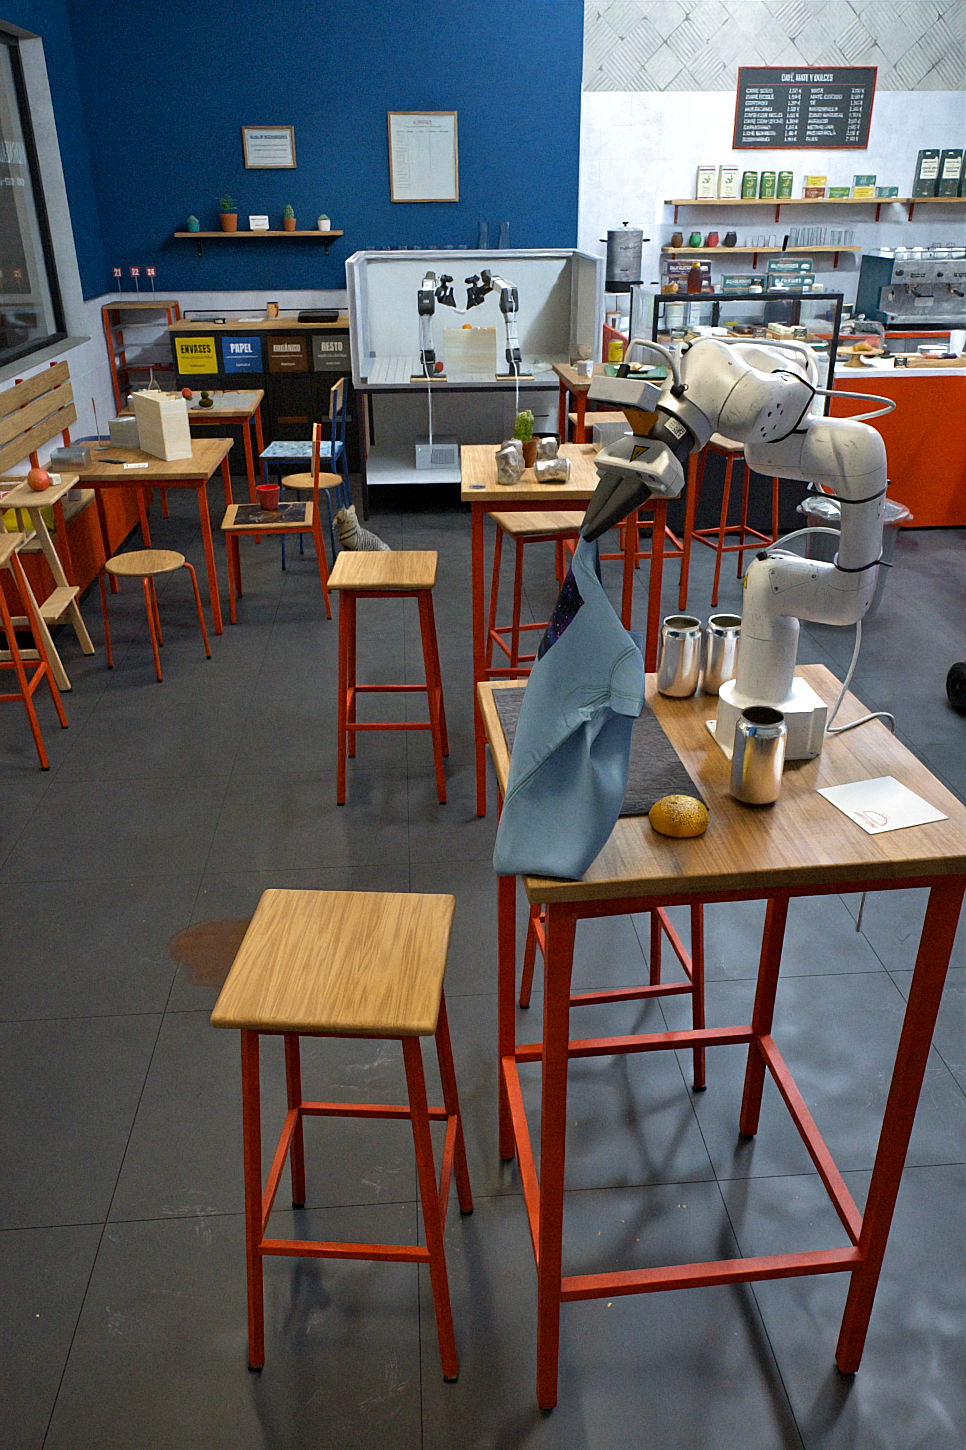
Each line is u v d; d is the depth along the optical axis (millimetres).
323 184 7315
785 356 1258
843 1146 2255
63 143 6592
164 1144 2273
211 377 7334
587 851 1271
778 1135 2282
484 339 6462
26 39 6251
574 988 2708
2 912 3013
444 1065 1905
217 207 7326
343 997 1556
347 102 7117
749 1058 2200
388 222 7446
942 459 6106
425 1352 1861
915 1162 2216
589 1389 1802
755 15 7080
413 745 3902
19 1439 1736
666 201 7450
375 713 4144
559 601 1189
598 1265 2010
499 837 1317
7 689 4371
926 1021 1485
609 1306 1936
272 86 7046
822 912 2984
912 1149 2246
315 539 4883
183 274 7489
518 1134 1925
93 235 7164
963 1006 2637
